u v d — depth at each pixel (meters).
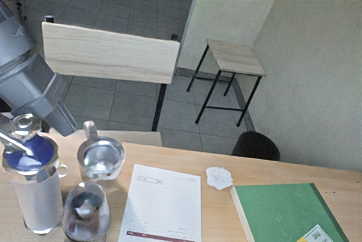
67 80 1.797
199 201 0.533
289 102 1.462
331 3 1.249
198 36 1.933
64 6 2.529
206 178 0.580
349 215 0.610
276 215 0.532
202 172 0.589
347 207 0.626
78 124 1.551
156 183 0.538
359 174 0.723
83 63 0.783
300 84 1.391
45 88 0.374
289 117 1.444
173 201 0.519
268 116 1.654
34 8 2.361
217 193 0.560
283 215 0.536
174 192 0.533
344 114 1.087
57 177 0.342
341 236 0.536
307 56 1.367
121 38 0.759
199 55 2.047
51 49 0.737
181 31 2.795
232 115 1.989
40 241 0.413
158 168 0.565
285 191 0.583
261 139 1.490
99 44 0.757
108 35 0.746
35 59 0.373
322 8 1.305
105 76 0.825
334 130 1.127
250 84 1.957
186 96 2.010
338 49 1.167
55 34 0.714
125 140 0.960
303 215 0.549
